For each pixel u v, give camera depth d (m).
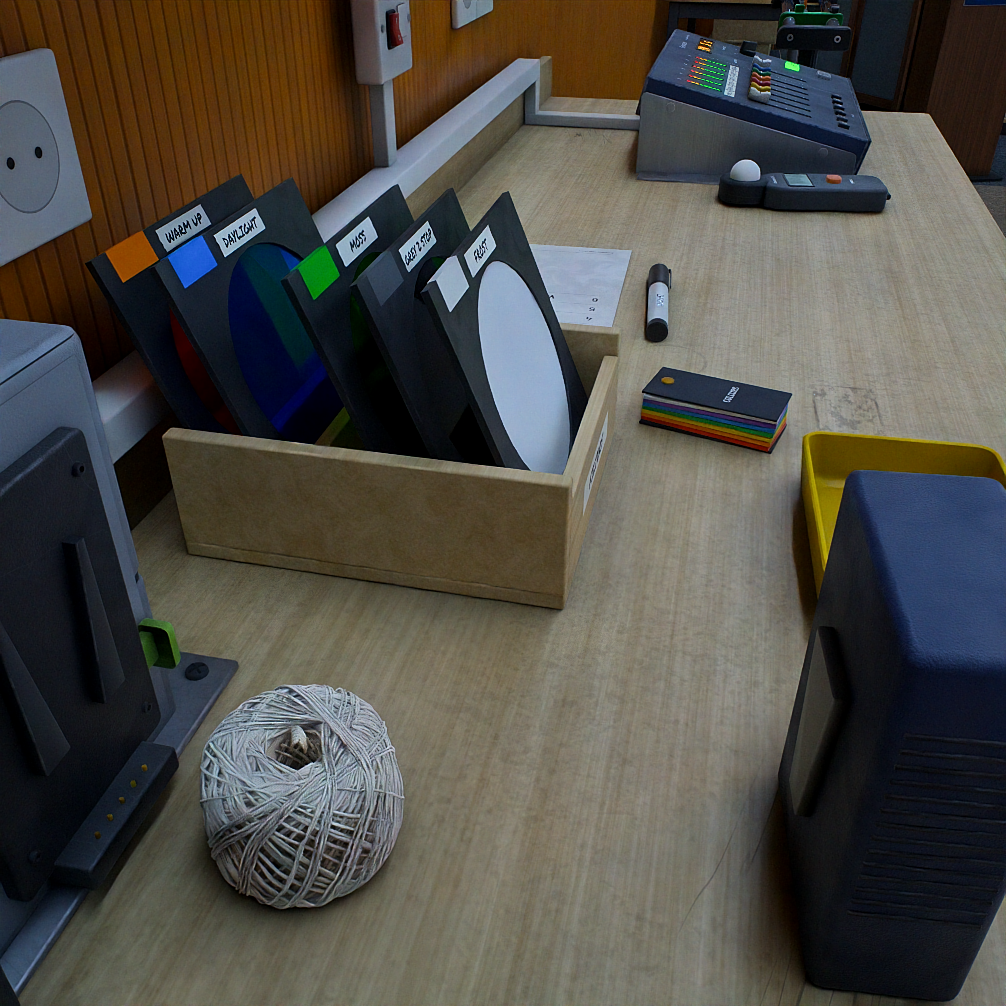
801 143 1.122
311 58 0.766
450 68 1.127
